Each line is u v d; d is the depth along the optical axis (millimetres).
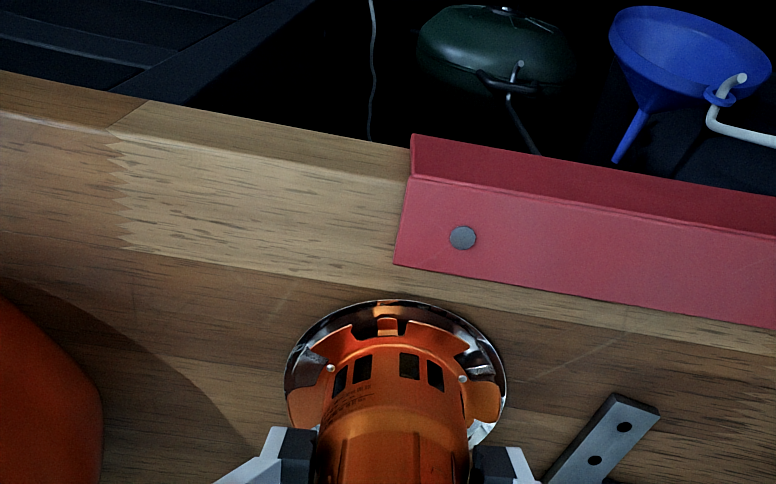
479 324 169
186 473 213
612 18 897
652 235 147
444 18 722
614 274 154
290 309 168
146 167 144
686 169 659
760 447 193
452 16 712
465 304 165
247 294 166
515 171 156
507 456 149
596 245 149
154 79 271
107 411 195
